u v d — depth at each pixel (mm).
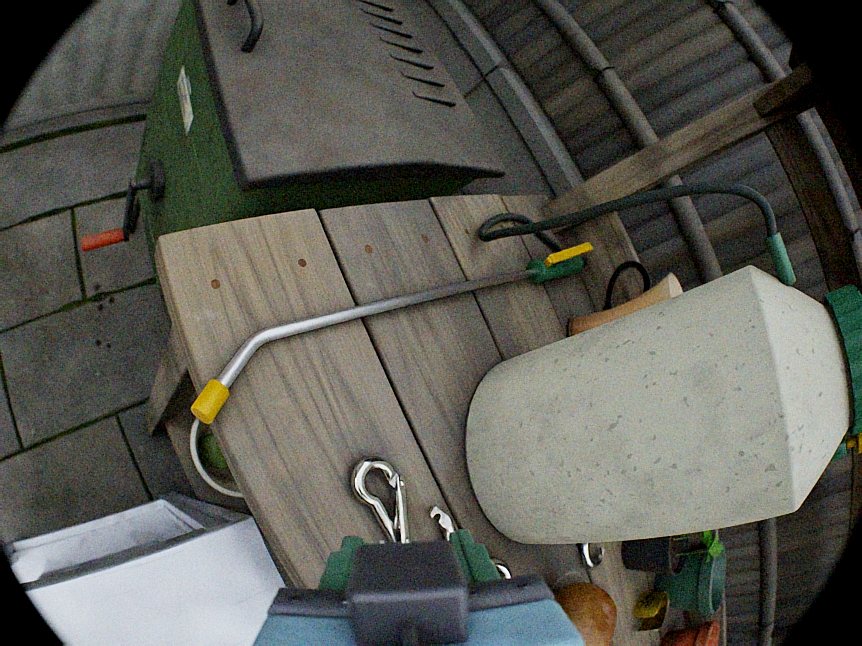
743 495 183
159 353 938
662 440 217
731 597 688
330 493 262
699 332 216
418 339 353
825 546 495
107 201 913
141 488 803
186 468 654
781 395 162
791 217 485
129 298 914
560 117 731
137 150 1002
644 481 227
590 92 671
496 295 439
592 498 257
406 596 94
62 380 737
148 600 226
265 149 339
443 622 94
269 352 266
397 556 116
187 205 484
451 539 201
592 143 709
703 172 581
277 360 268
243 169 324
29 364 678
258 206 402
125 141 976
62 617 167
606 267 557
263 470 239
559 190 744
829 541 490
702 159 412
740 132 349
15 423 615
